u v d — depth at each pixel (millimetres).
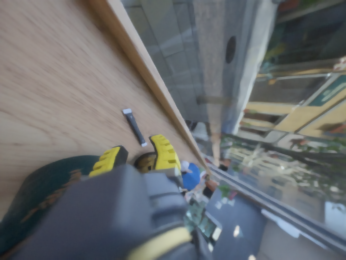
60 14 77
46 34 77
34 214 64
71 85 97
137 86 144
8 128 82
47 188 81
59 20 78
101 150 146
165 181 54
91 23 90
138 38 98
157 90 150
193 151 450
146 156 192
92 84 108
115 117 140
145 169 178
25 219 62
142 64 116
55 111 97
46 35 77
